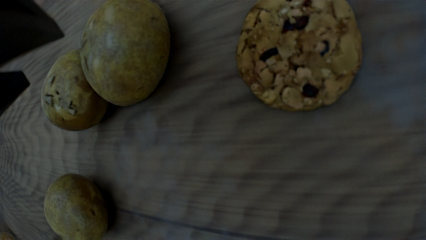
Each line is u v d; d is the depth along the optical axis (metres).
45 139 0.328
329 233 0.134
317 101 0.128
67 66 0.194
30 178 0.378
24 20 0.059
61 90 0.190
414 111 0.110
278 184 0.151
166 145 0.199
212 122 0.176
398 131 0.115
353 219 0.127
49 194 0.203
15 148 0.425
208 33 0.177
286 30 0.134
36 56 0.350
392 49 0.116
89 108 0.202
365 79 0.125
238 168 0.166
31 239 0.426
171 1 0.196
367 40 0.123
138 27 0.154
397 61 0.115
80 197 0.204
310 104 0.129
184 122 0.189
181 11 0.190
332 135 0.135
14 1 0.068
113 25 0.151
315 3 0.124
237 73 0.166
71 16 0.286
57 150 0.306
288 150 0.148
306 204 0.142
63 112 0.195
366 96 0.125
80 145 0.271
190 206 0.187
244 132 0.163
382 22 0.118
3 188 0.538
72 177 0.217
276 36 0.134
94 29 0.154
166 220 0.201
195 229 0.185
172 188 0.197
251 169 0.161
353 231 0.126
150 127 0.208
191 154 0.186
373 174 0.122
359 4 0.124
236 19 0.166
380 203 0.119
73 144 0.280
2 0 0.063
